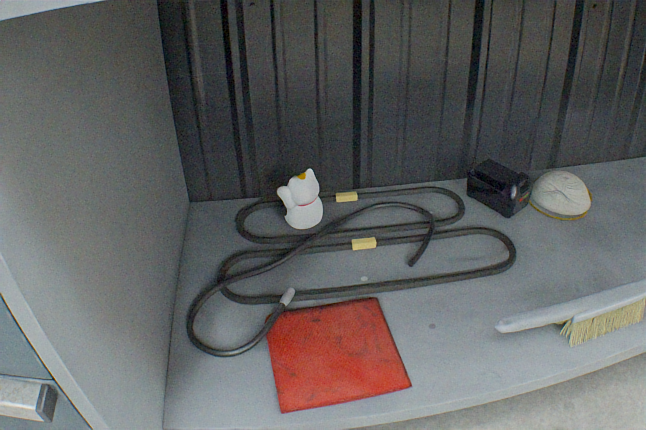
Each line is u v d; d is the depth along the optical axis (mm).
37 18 324
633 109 1053
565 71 977
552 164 1081
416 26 887
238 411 552
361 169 998
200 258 807
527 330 660
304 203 856
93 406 343
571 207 894
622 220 871
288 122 944
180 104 892
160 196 714
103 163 476
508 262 779
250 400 569
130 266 528
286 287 753
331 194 972
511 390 580
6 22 274
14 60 289
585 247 811
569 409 714
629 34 952
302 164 994
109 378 396
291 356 624
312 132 963
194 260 802
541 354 618
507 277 760
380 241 836
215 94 893
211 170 967
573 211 894
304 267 794
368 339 651
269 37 857
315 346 640
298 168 998
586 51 962
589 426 674
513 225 877
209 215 911
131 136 587
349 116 957
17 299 271
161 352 593
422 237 845
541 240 836
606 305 611
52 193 345
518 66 957
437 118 985
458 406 575
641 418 664
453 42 912
